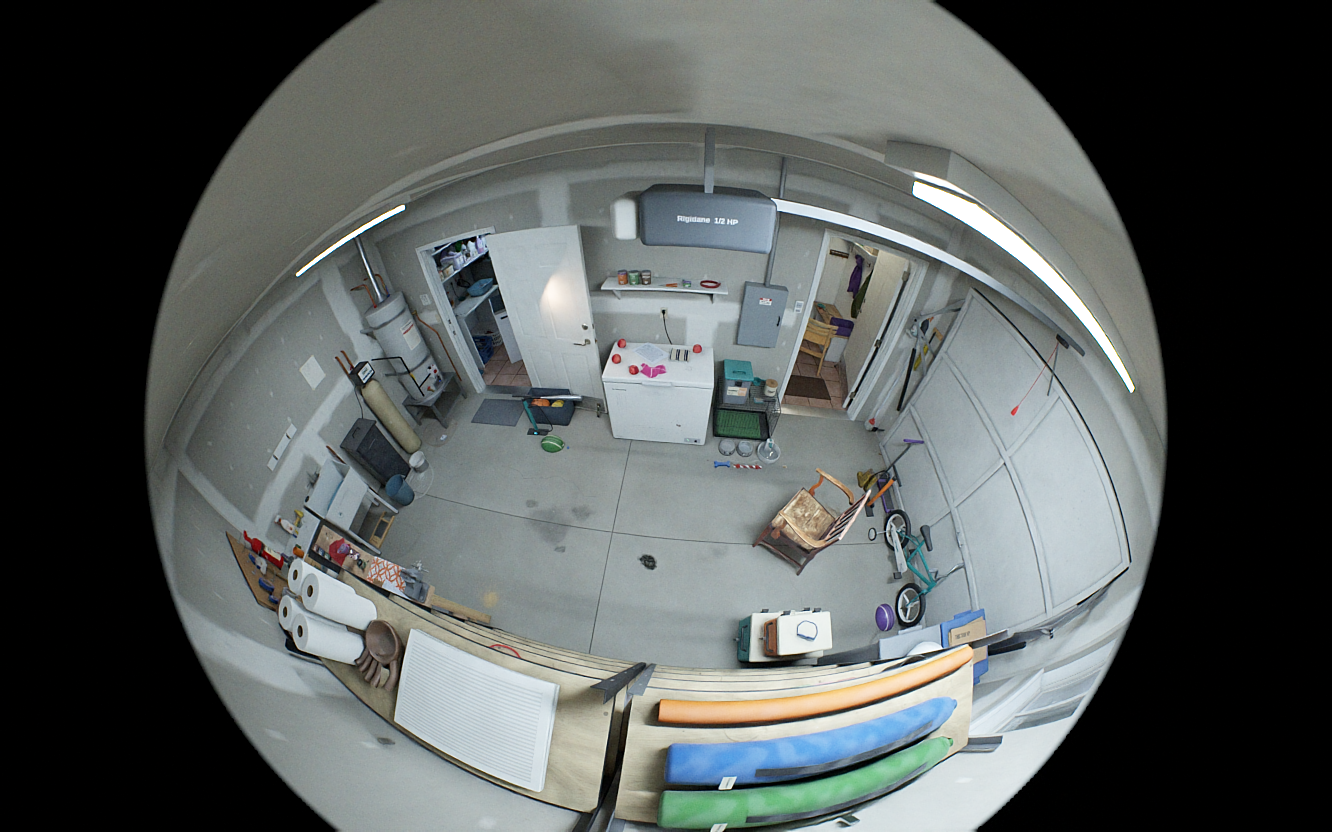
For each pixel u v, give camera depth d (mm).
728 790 378
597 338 2978
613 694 575
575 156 1656
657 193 602
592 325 2607
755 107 216
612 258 2324
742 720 514
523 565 2355
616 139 814
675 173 1734
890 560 2217
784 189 1654
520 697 557
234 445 817
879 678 552
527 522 2620
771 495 2761
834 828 192
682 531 2570
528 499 2775
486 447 3184
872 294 2886
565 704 582
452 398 3742
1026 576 811
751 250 680
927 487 2160
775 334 2571
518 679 590
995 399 1364
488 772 381
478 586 2199
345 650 464
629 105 245
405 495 2586
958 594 1438
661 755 492
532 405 3164
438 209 1905
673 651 1925
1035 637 516
